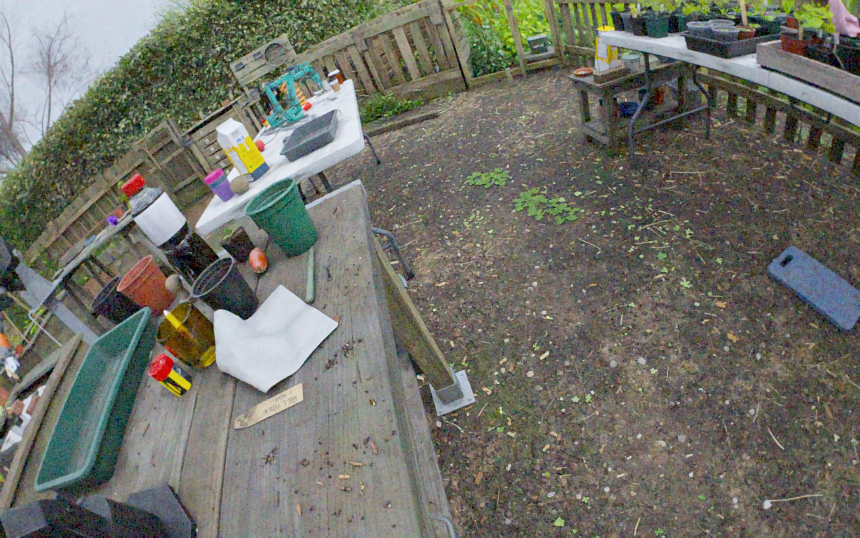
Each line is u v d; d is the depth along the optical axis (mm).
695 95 1856
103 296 693
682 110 1826
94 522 225
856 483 513
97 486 380
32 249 4443
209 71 5035
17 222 4860
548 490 904
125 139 5135
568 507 852
